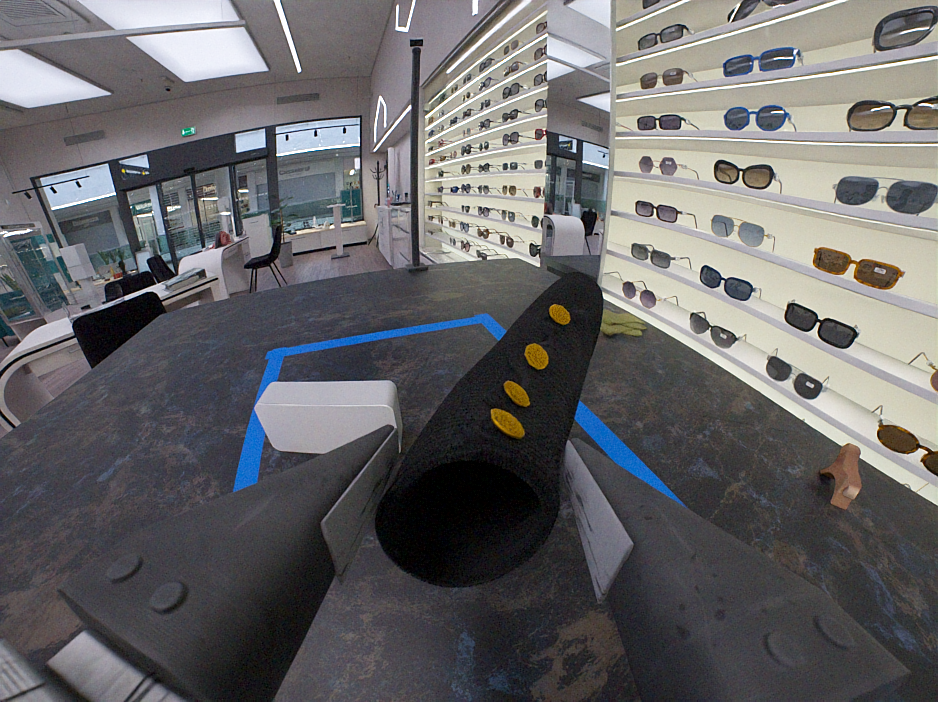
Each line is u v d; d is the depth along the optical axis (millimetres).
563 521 221
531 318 150
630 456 280
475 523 109
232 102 3754
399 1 2094
